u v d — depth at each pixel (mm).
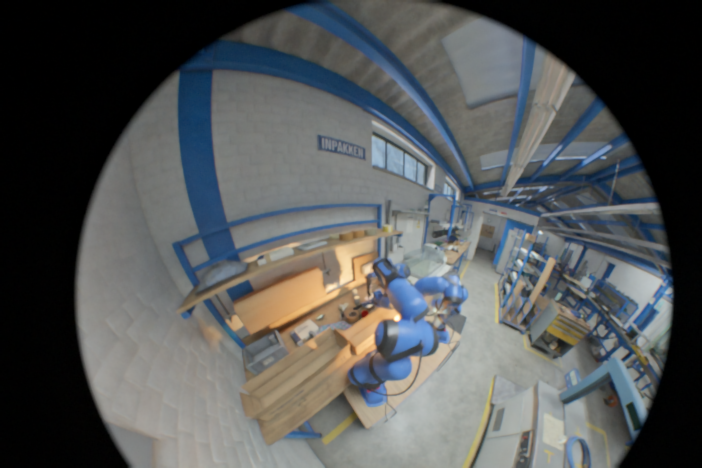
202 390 280
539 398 433
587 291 1386
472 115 660
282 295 717
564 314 939
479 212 4018
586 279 1954
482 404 1038
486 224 6716
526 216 2786
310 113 448
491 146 1195
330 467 657
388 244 1675
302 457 570
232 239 559
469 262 4971
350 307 1273
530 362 1276
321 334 789
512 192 3621
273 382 580
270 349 825
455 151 1345
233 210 496
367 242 1482
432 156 1552
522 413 504
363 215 1273
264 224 681
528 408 482
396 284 482
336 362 733
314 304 1207
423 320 394
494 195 4409
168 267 288
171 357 196
